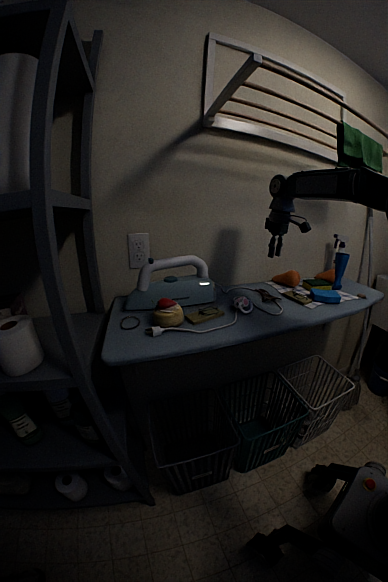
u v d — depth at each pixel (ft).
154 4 1.089
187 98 1.717
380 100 2.613
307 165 2.537
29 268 1.673
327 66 2.054
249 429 3.611
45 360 1.230
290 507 2.179
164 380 2.813
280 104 2.085
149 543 1.611
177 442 3.190
